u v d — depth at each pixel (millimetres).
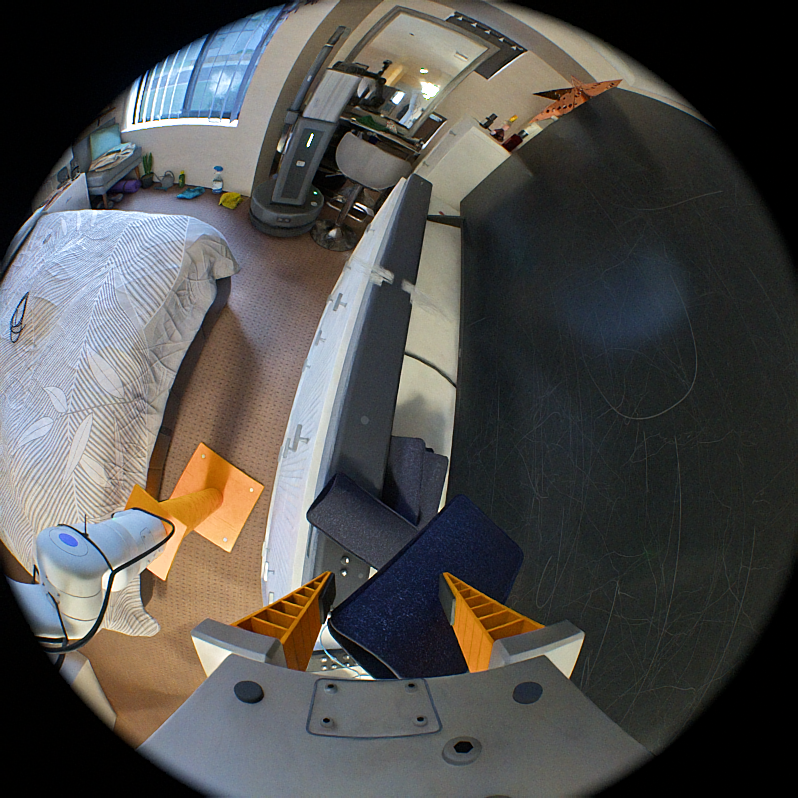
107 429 445
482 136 521
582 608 183
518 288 417
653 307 191
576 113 250
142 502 311
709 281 113
